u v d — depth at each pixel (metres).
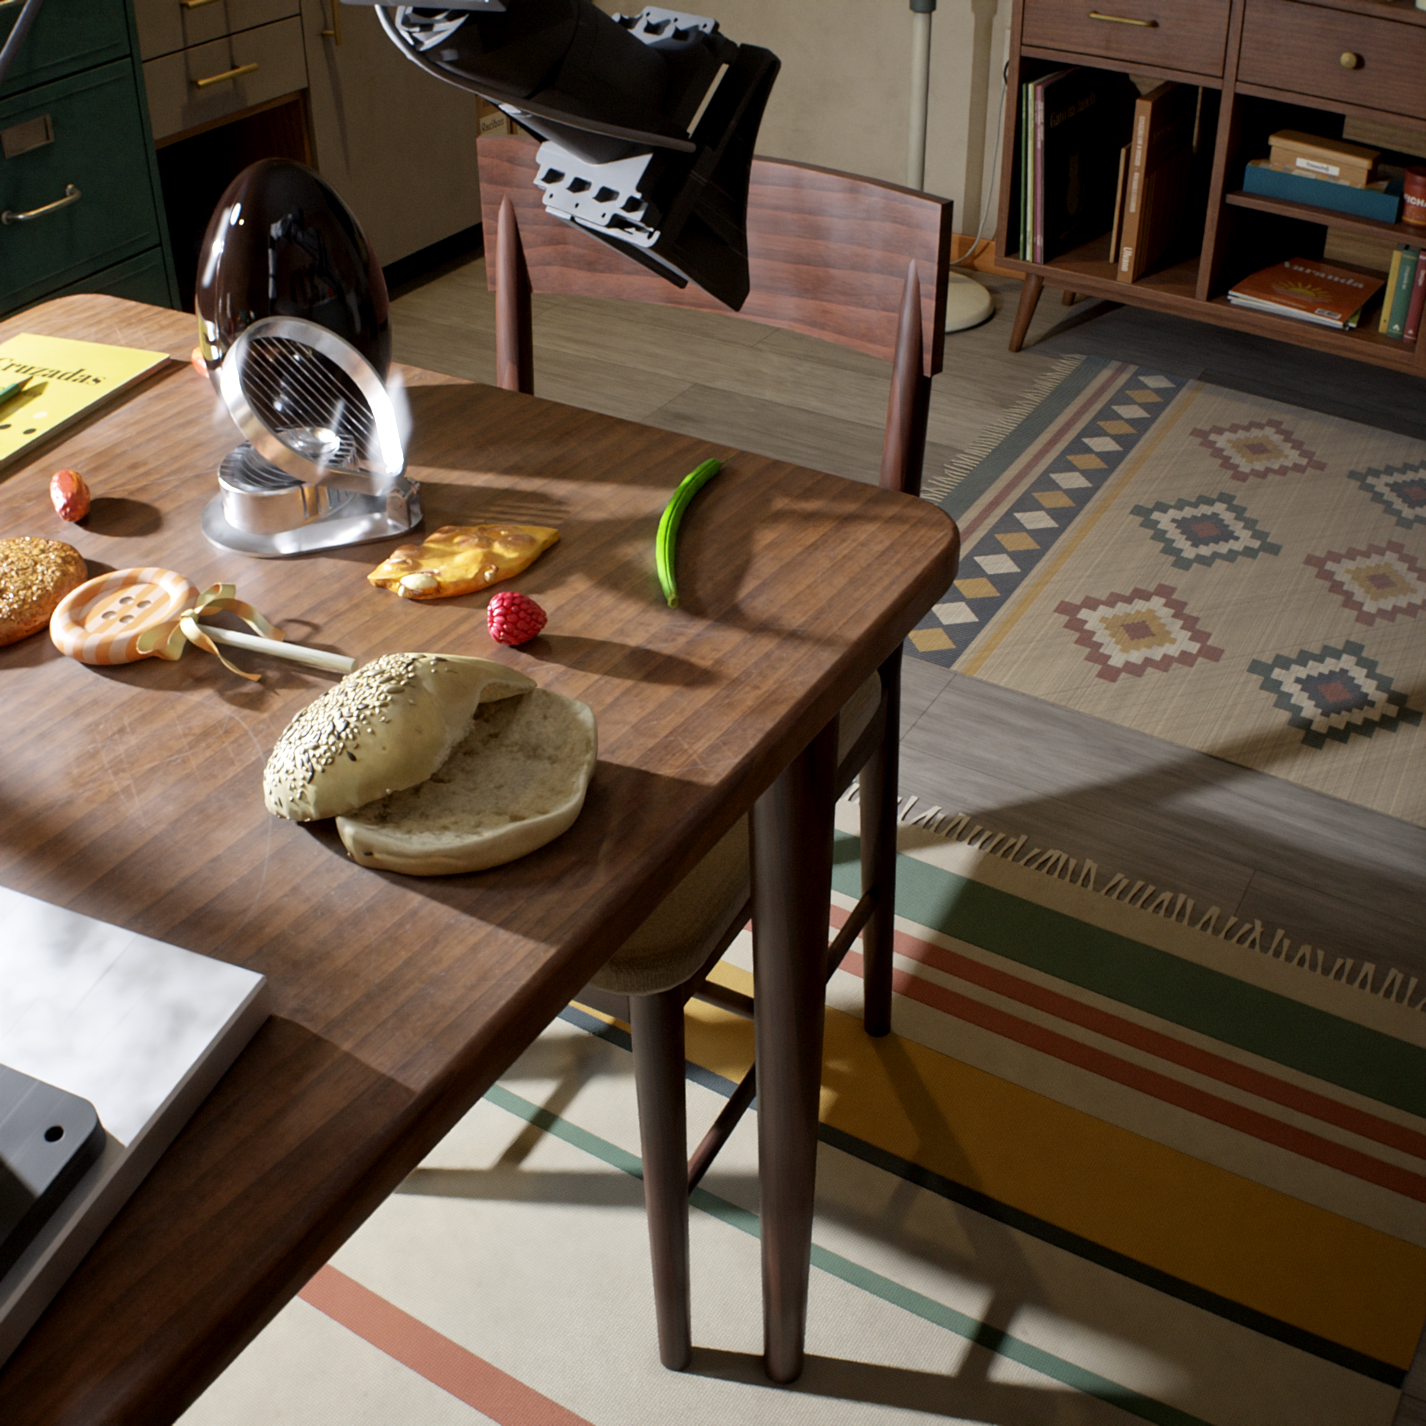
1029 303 2.720
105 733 0.614
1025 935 1.571
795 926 0.855
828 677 0.640
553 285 1.192
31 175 2.054
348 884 0.540
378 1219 1.300
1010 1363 1.176
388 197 2.917
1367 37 2.118
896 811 1.284
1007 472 2.391
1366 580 2.127
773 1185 1.007
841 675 0.647
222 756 0.601
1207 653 1.979
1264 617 2.049
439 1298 1.235
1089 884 1.631
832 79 3.090
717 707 0.622
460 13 0.550
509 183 1.148
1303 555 2.183
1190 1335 1.187
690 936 0.925
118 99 2.137
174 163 2.916
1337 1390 1.135
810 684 0.634
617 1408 1.153
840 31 3.021
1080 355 2.770
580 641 0.662
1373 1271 1.224
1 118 1.973
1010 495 2.329
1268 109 2.534
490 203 1.160
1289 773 1.775
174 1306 0.400
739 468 0.789
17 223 2.063
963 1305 1.222
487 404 0.858
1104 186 2.876
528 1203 1.314
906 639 2.013
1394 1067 1.407
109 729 0.616
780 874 0.832
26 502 0.781
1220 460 2.427
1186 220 2.822
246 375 0.779
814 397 2.630
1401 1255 1.234
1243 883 1.630
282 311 0.759
